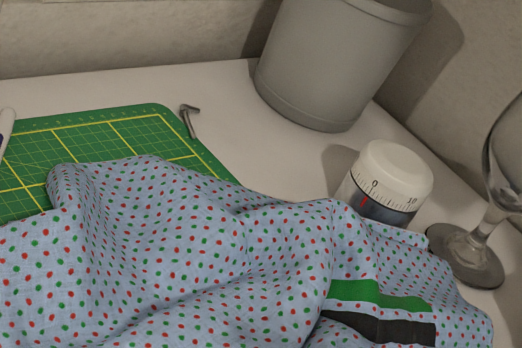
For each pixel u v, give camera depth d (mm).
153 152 615
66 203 470
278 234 529
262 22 815
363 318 528
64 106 619
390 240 621
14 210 506
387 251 611
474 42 799
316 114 733
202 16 749
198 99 707
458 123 825
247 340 457
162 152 620
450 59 819
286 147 705
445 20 816
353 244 546
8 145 552
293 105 733
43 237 446
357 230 549
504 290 671
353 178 640
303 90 722
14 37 618
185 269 505
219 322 462
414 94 854
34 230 447
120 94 664
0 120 551
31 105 603
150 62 745
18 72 646
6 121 553
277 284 497
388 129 811
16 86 614
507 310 650
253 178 648
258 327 471
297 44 707
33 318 433
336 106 730
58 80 643
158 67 722
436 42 827
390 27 680
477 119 810
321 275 489
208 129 677
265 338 463
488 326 598
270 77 739
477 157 816
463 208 750
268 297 489
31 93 615
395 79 867
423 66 842
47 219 451
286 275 500
